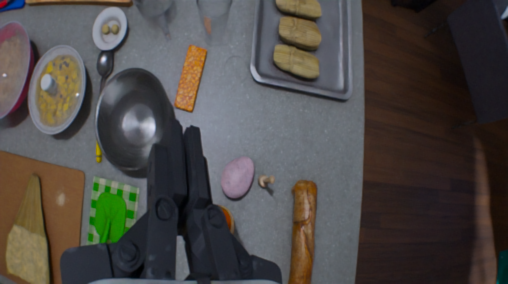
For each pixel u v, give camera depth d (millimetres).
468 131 1759
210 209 121
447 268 1622
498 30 1073
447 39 1812
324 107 585
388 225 1580
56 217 485
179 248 519
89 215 500
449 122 1730
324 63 593
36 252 466
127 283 74
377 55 1681
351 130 589
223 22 573
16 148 486
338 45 603
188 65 540
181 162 120
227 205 539
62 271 73
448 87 1761
